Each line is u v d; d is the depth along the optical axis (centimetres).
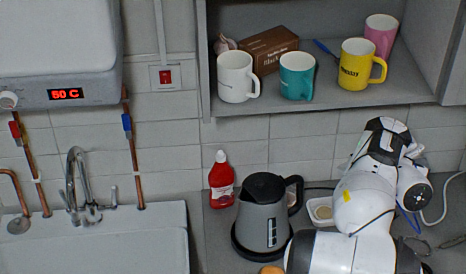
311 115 181.7
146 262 199.0
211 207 190.5
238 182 197.9
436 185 197.2
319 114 181.7
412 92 145.7
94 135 179.3
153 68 164.8
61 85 132.3
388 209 104.6
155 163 188.9
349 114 182.8
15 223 190.1
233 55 143.5
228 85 140.1
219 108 142.4
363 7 158.6
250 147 188.1
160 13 154.0
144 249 195.1
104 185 193.2
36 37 123.7
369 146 121.1
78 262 195.9
